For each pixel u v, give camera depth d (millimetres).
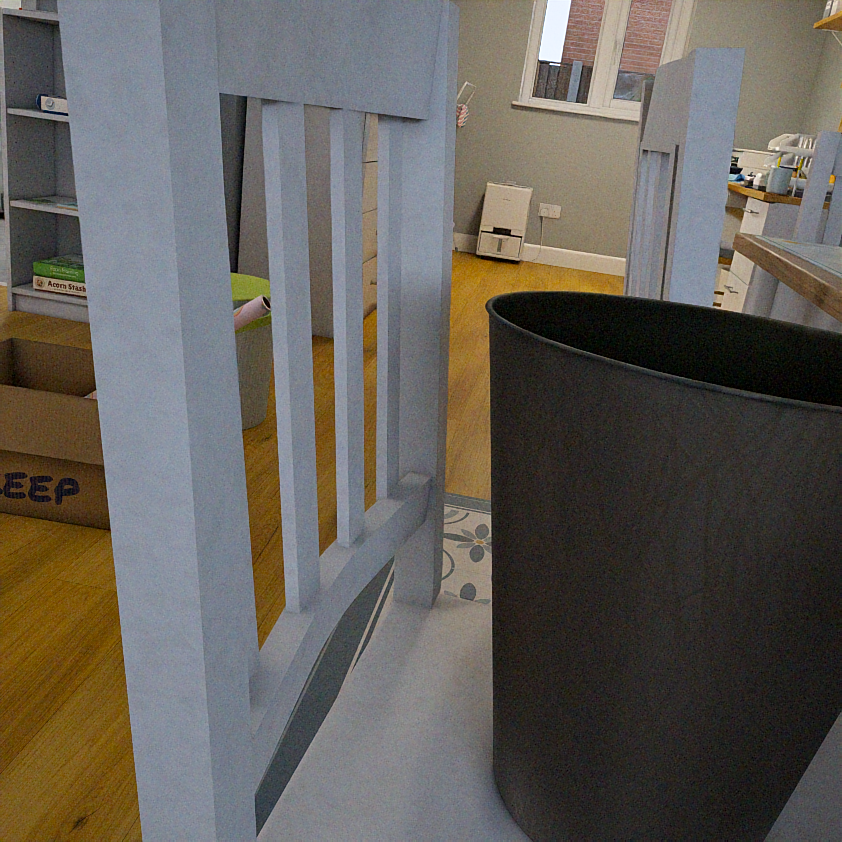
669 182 703
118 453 293
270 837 471
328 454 2171
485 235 5614
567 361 390
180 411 282
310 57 414
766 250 1013
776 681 406
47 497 1651
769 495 367
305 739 1189
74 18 251
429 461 672
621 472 387
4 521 1645
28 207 2901
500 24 5440
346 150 480
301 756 1157
